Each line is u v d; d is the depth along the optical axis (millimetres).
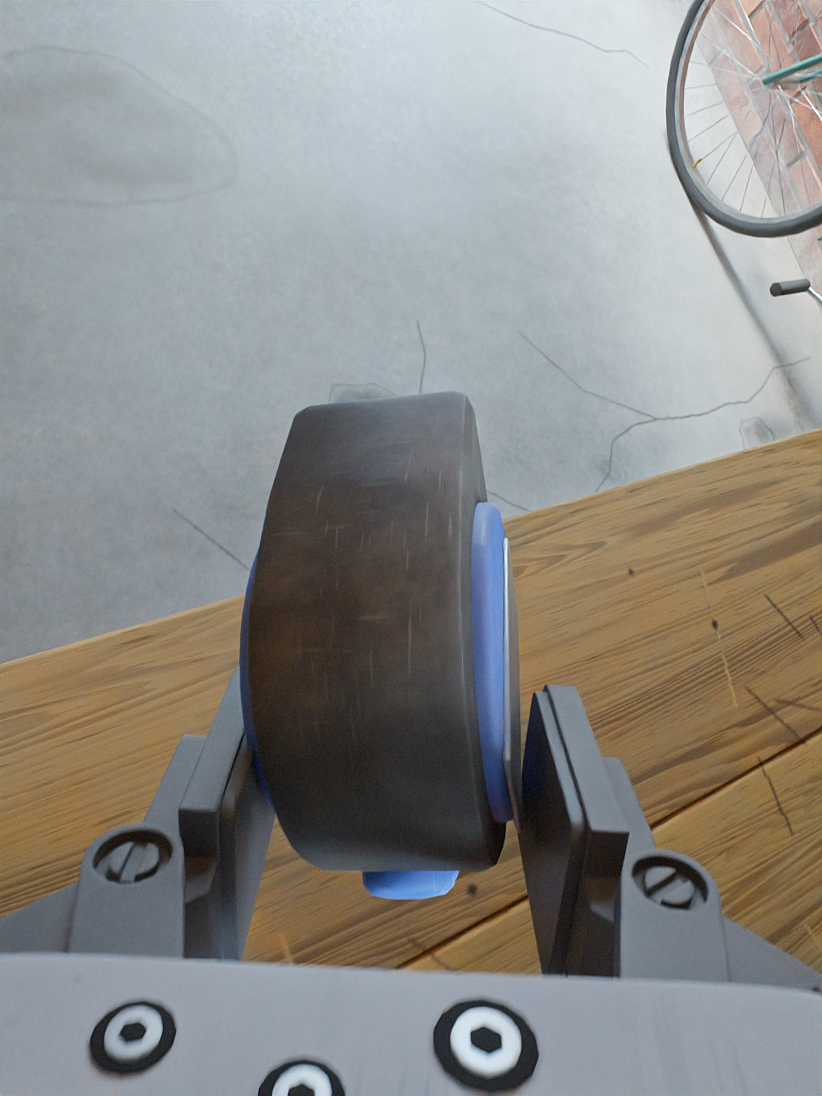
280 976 66
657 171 1990
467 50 1839
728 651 525
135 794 365
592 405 1702
